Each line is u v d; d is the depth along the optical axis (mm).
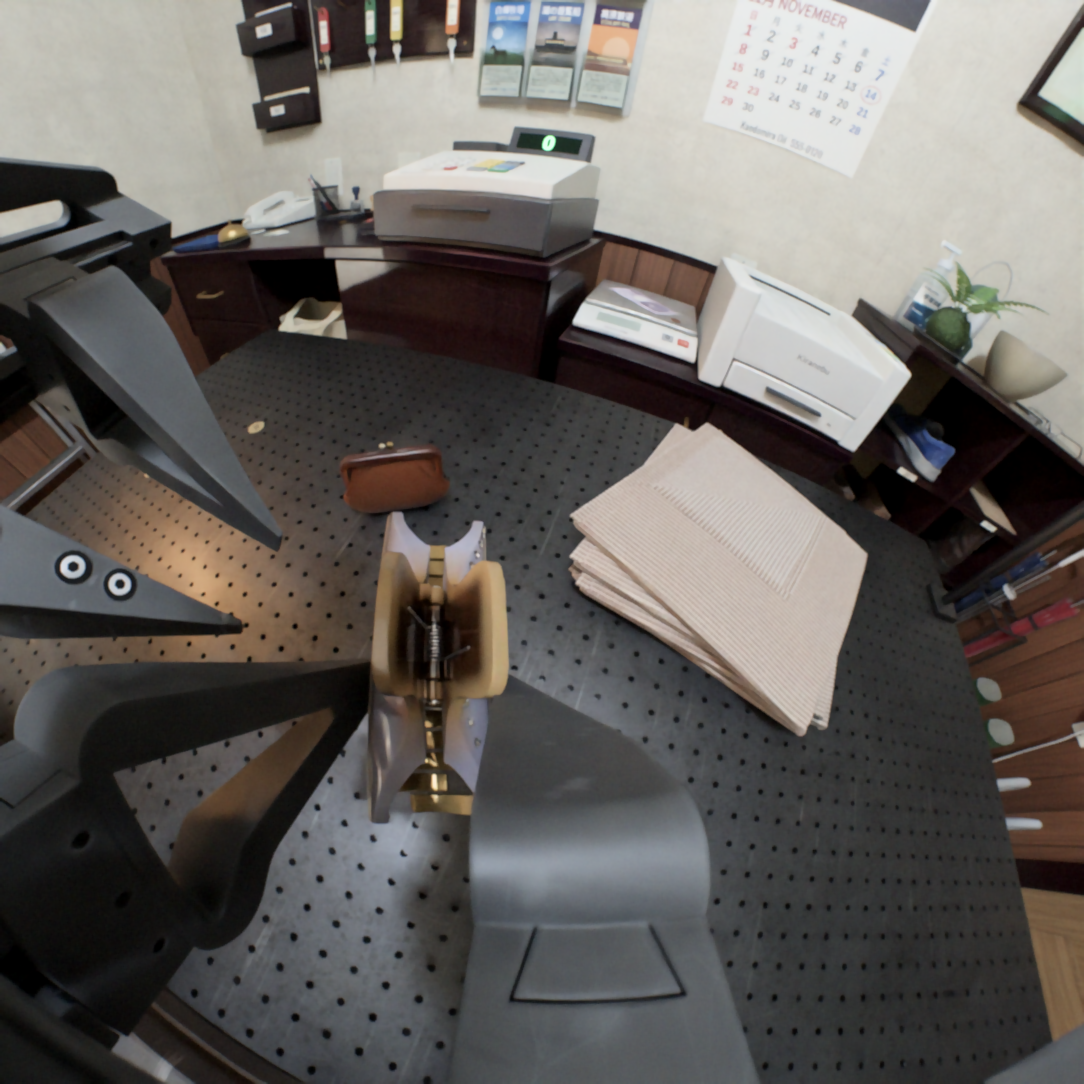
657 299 772
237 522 75
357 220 727
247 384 509
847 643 362
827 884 201
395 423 479
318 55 480
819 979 151
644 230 738
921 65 271
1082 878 324
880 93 330
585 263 691
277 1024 109
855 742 287
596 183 588
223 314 729
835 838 227
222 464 65
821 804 248
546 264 486
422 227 487
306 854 187
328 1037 113
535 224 450
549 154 508
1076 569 585
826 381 515
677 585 323
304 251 539
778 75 378
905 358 476
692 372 643
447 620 86
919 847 212
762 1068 116
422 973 151
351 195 808
